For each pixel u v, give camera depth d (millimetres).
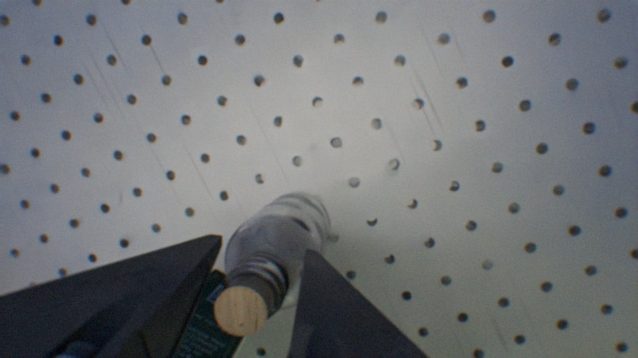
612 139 165
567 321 180
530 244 181
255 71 177
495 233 177
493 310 183
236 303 86
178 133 186
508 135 169
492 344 185
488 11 163
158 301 71
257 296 86
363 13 167
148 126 187
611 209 169
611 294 175
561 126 166
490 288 181
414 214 179
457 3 163
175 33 178
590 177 168
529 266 177
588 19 158
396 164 188
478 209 176
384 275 186
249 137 182
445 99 169
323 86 174
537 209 173
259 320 87
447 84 168
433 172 175
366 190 180
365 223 183
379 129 175
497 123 169
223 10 174
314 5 169
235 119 182
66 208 199
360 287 188
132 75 184
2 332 56
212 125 183
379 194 180
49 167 196
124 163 191
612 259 173
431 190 177
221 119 182
